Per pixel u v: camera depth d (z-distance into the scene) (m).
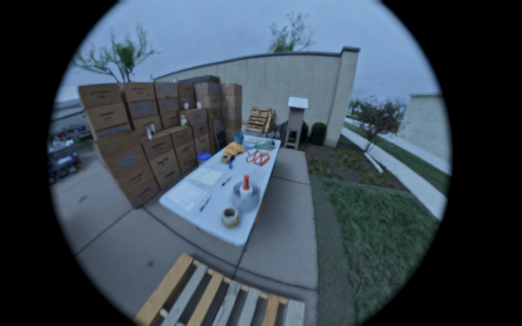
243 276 0.837
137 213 1.265
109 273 0.559
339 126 3.601
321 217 1.423
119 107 1.150
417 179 2.053
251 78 5.072
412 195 1.542
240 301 0.646
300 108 2.974
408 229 0.949
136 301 0.469
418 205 1.261
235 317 0.535
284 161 2.873
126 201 1.395
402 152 4.185
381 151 4.082
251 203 0.817
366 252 0.888
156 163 1.594
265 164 1.316
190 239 1.116
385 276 0.604
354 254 0.881
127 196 1.179
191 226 1.266
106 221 1.013
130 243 0.895
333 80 3.495
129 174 1.194
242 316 0.498
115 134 1.167
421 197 1.436
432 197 1.352
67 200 1.014
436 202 1.201
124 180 1.130
